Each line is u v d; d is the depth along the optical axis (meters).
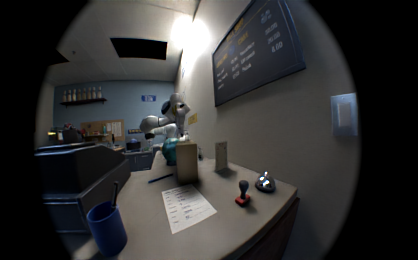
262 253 0.169
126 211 0.243
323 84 0.191
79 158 0.160
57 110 1.669
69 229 0.118
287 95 0.314
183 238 0.178
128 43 1.390
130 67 2.075
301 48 0.222
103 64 1.678
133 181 0.443
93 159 0.213
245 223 0.201
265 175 0.328
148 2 0.824
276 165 0.380
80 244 0.112
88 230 0.139
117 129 2.522
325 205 0.190
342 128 0.155
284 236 0.234
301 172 0.279
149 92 2.872
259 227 0.181
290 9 0.208
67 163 0.138
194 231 0.196
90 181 0.189
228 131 0.705
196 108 1.297
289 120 0.318
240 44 0.489
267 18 0.301
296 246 0.252
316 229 0.201
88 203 0.157
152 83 2.891
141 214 0.241
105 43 1.209
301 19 0.190
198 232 0.193
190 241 0.171
